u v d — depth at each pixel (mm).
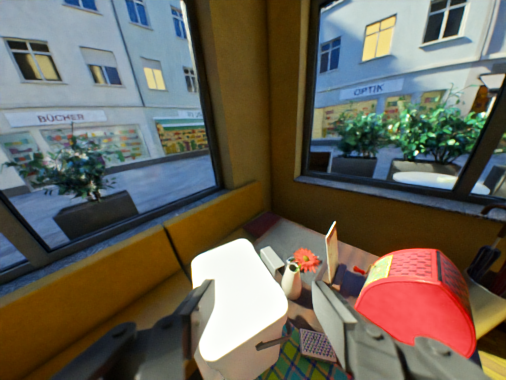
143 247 745
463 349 235
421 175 1339
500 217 636
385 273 334
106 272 645
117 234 836
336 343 63
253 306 228
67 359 535
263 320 209
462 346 235
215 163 1239
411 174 1387
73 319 577
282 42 1063
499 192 1819
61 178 1663
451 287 242
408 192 967
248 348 200
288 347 347
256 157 1383
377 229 1068
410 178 1296
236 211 1205
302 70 1092
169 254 848
